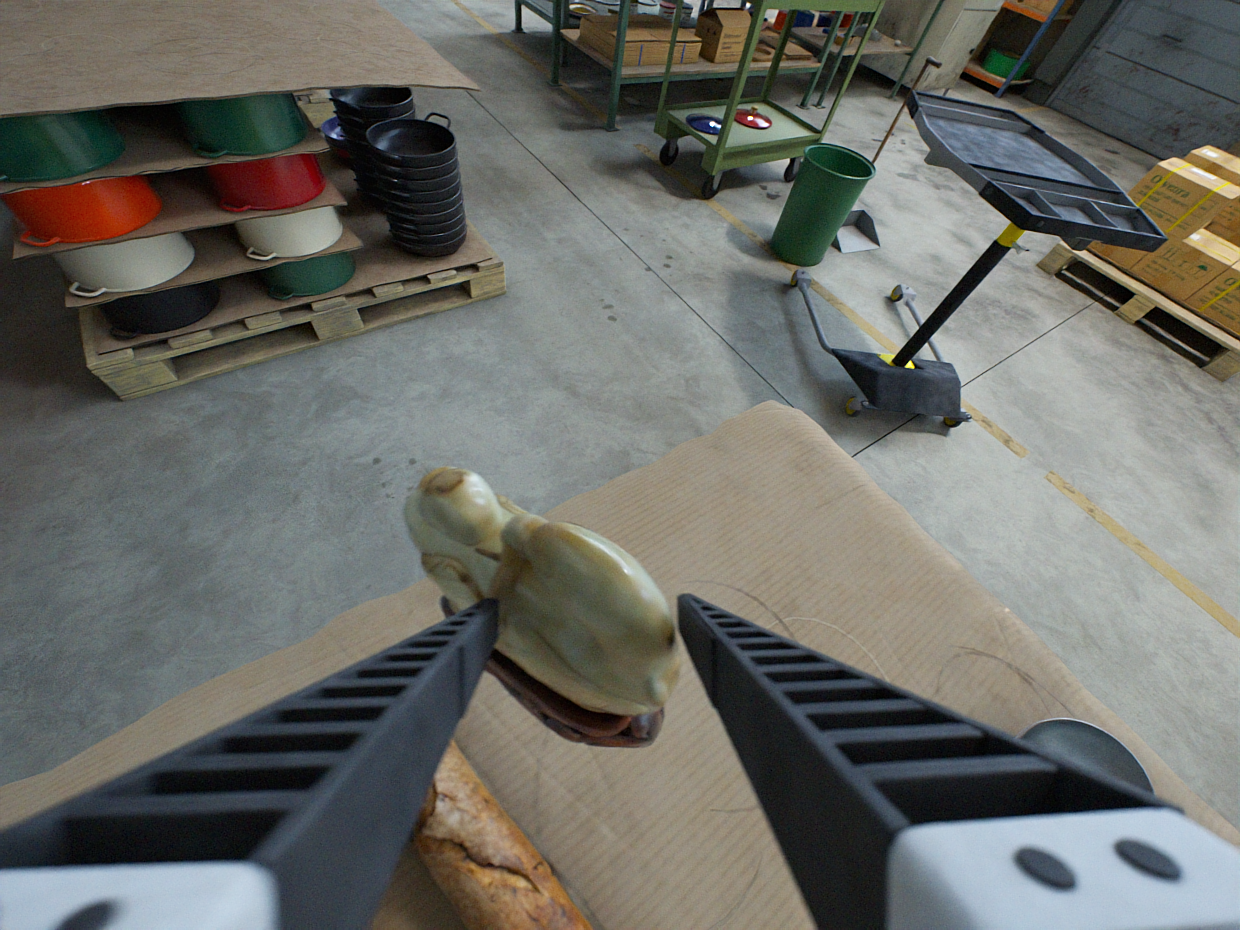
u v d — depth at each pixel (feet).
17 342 4.439
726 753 1.136
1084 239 3.631
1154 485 5.593
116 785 0.187
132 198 3.512
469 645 0.386
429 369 4.985
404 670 0.315
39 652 3.090
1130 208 3.939
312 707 0.257
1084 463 5.633
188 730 1.019
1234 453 6.183
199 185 4.026
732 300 6.479
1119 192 4.104
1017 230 4.205
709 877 0.998
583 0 11.591
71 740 2.861
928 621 1.411
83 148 3.143
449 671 0.340
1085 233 3.579
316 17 4.327
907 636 1.374
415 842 0.915
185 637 3.266
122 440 4.030
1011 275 8.111
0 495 3.621
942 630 1.401
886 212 8.809
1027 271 8.288
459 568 0.560
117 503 3.720
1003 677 1.345
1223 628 4.562
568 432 4.774
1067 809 0.191
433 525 0.549
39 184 3.067
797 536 1.516
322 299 4.687
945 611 1.439
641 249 6.876
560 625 0.517
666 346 5.737
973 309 7.277
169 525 3.683
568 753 1.090
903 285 6.865
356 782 0.203
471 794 0.926
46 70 3.074
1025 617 4.316
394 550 3.832
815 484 1.648
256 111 3.462
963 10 11.491
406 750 0.259
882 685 0.275
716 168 7.409
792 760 0.236
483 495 0.548
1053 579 4.603
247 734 0.228
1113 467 5.669
